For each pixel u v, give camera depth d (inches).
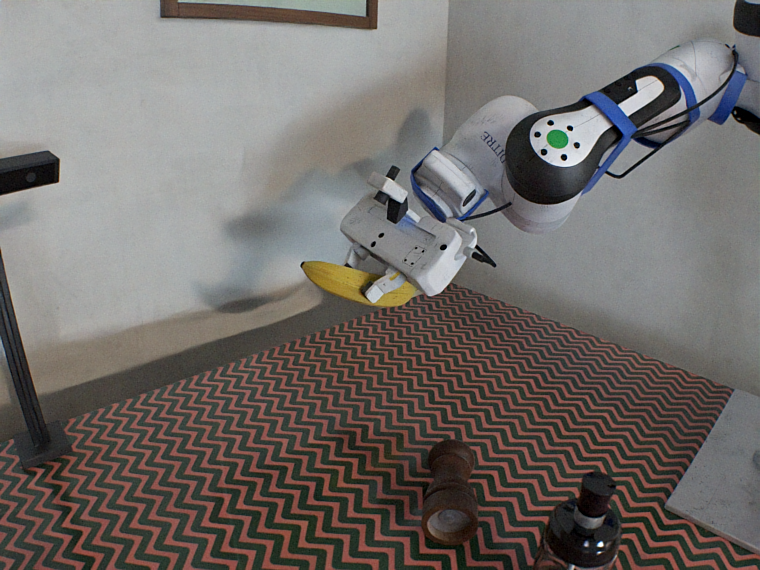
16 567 15.14
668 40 33.45
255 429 23.76
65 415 34.37
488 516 19.02
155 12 30.85
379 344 31.91
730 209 33.13
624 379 28.30
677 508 18.46
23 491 18.59
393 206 24.75
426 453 22.54
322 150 42.99
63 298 32.33
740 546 16.65
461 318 35.61
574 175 20.55
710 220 34.42
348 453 22.43
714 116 25.16
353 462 21.89
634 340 41.13
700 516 17.93
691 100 23.35
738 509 18.04
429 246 23.07
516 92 44.35
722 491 19.10
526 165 20.96
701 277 35.81
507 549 17.48
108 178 32.24
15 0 25.07
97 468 20.44
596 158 20.83
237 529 18.07
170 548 16.95
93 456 21.12
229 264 40.31
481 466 21.74
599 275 42.42
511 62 43.93
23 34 26.04
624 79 22.23
